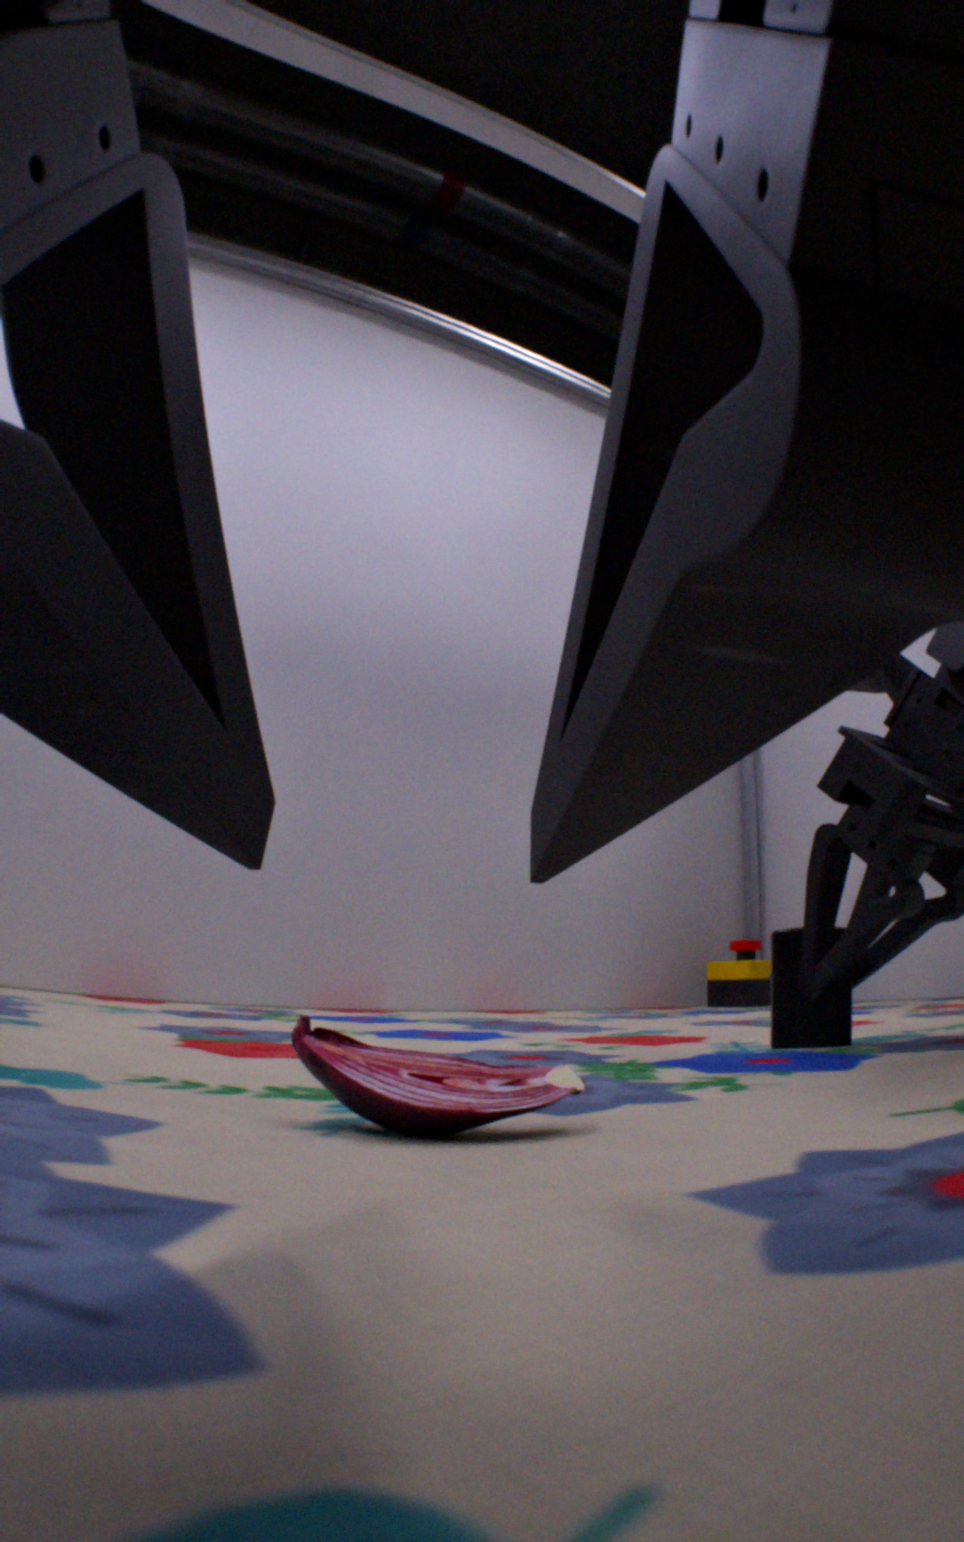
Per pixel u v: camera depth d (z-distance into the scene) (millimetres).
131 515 77
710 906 1069
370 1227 99
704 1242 92
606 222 2010
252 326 854
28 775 662
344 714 839
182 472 76
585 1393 53
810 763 1068
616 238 2071
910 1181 109
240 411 830
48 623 57
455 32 1386
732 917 1088
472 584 954
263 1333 62
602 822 84
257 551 817
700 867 1071
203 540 83
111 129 51
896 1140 141
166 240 66
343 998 785
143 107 1519
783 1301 69
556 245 1862
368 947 809
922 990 875
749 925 1093
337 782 822
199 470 80
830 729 1046
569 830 86
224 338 832
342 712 839
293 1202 108
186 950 713
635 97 1552
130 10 1276
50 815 668
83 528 59
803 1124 170
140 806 714
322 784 813
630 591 64
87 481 75
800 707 63
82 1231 81
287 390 866
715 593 52
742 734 68
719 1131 169
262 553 819
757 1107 199
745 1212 104
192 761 81
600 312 2124
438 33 1388
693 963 1036
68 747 74
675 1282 78
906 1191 104
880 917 319
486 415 1015
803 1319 64
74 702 67
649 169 1793
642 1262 86
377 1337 64
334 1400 50
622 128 1658
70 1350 51
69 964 654
